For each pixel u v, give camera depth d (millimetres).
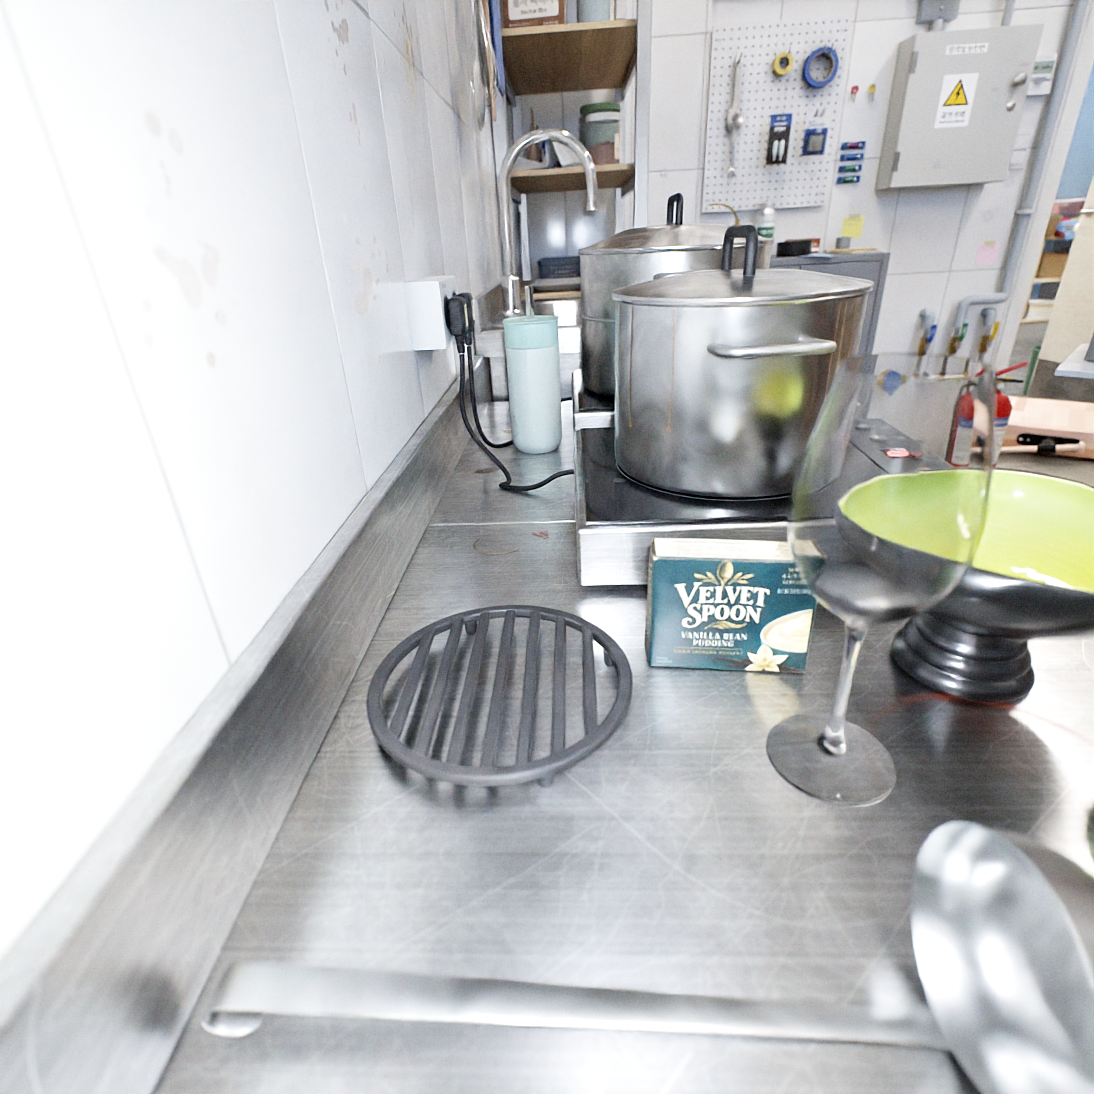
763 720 392
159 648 273
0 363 201
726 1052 235
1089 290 3177
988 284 2420
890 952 264
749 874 299
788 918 279
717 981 257
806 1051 234
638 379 544
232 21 348
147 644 266
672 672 439
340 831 334
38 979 187
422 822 336
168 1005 242
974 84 2044
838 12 2067
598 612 514
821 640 464
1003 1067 221
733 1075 229
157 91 282
